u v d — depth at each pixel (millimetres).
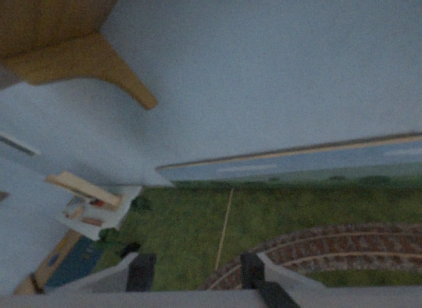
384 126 255
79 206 1186
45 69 195
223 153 442
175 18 215
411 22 161
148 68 290
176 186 702
